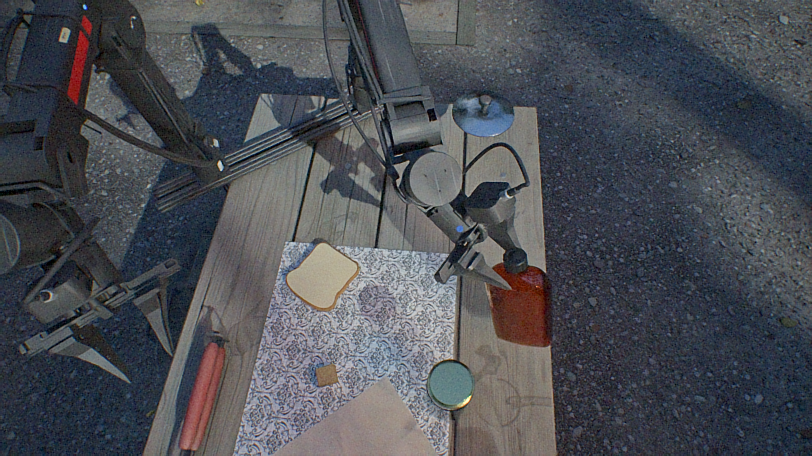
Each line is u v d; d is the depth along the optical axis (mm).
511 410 749
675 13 2349
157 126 768
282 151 988
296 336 812
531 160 990
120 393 1487
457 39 2263
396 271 869
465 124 866
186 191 943
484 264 598
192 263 1561
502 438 729
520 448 722
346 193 957
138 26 632
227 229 920
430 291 848
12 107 471
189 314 836
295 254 889
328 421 743
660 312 1593
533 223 916
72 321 480
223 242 906
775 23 2306
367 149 1011
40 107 471
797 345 1525
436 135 579
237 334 817
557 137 1968
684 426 1415
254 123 1053
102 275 486
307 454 720
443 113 1058
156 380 1507
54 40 504
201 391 718
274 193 960
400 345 801
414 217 927
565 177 1869
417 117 569
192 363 794
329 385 771
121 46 616
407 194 559
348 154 1006
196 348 806
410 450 720
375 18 589
